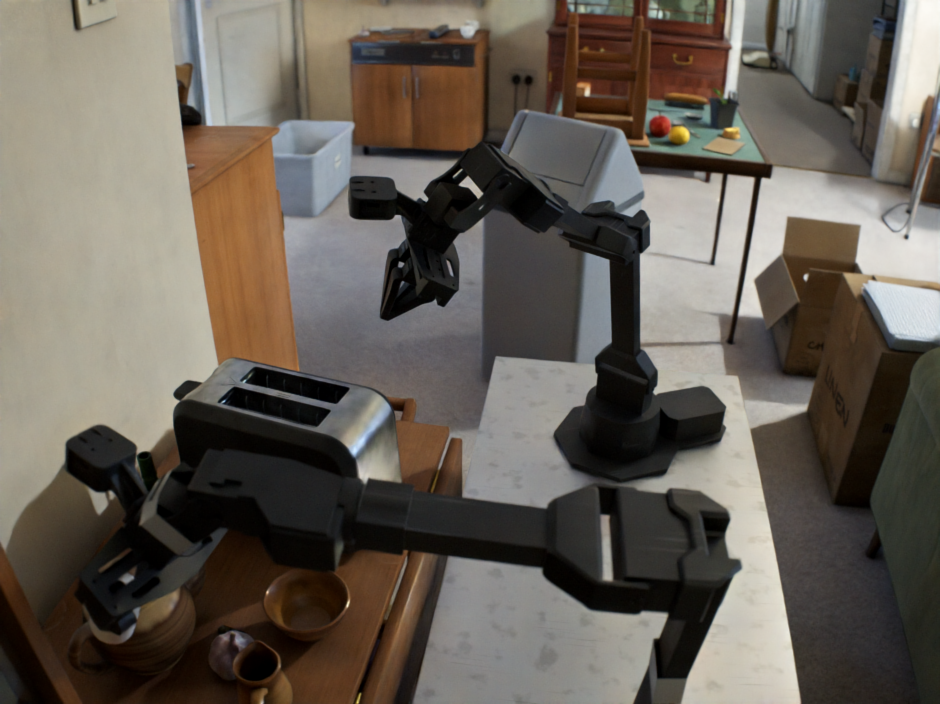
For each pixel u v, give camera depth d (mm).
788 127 5470
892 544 1666
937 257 3553
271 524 509
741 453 1324
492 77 4682
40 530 956
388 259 889
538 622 1021
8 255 857
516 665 961
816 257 2826
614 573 540
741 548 1131
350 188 796
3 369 868
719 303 3092
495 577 1091
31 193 884
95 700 782
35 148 879
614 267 1150
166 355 1260
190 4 4803
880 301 1962
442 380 2616
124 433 1153
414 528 533
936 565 1403
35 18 832
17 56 815
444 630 1009
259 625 894
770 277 2803
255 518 537
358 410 969
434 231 837
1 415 870
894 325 1852
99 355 1071
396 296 874
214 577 956
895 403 1883
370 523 528
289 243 3558
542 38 4505
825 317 2514
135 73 1066
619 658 967
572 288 2238
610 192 2186
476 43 4132
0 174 823
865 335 1950
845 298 2149
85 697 784
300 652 863
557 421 1406
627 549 526
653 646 627
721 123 2756
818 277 2426
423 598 1057
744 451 1329
